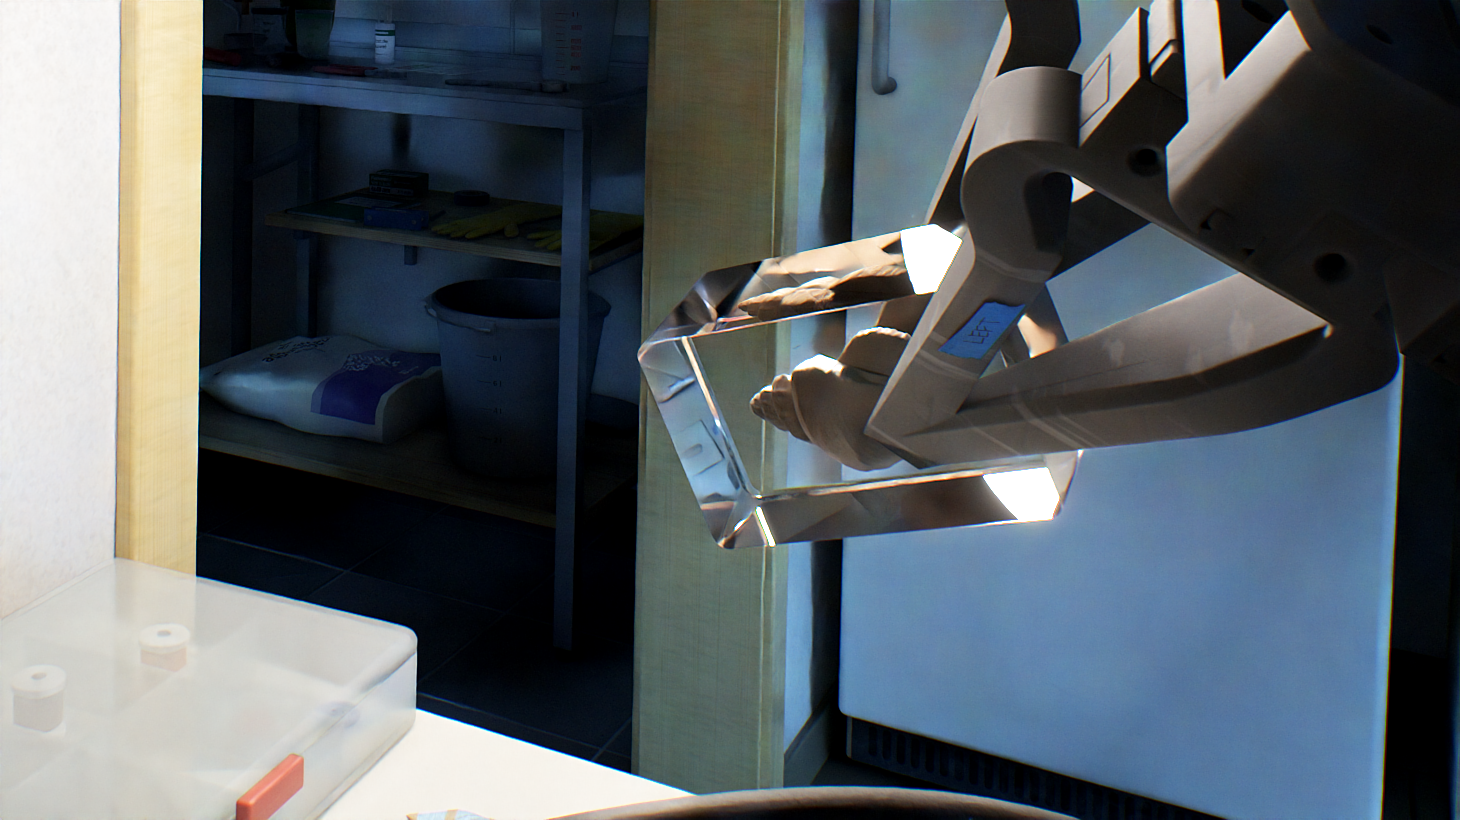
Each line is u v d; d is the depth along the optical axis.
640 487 2.050
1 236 0.844
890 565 2.083
